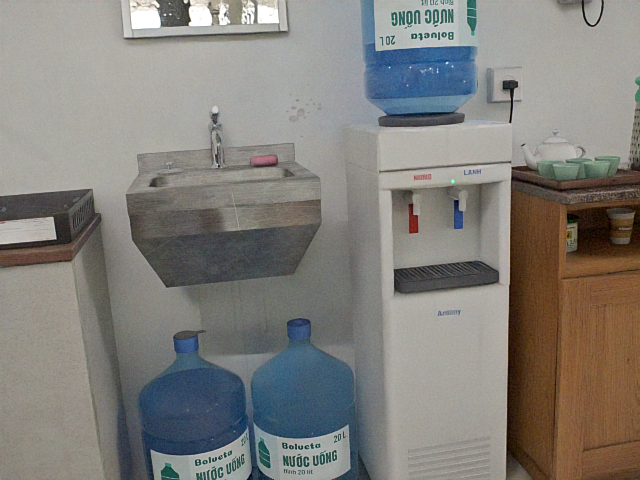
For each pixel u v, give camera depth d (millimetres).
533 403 1665
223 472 1553
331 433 1580
